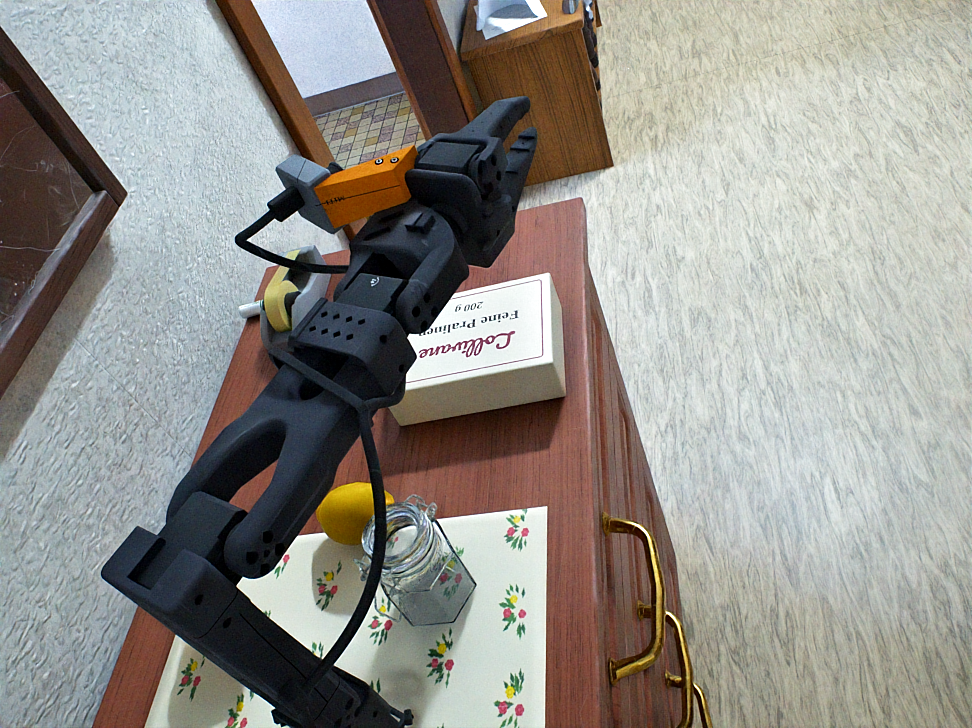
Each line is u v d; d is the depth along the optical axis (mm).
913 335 1578
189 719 572
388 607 582
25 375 615
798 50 2388
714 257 1905
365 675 551
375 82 3029
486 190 425
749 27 2567
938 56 2154
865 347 1595
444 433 680
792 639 1265
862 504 1378
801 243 1845
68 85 714
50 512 616
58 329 654
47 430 626
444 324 706
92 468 664
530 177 2333
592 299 882
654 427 1627
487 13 2156
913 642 1207
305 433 349
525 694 507
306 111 1139
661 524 1198
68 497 635
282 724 428
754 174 2065
